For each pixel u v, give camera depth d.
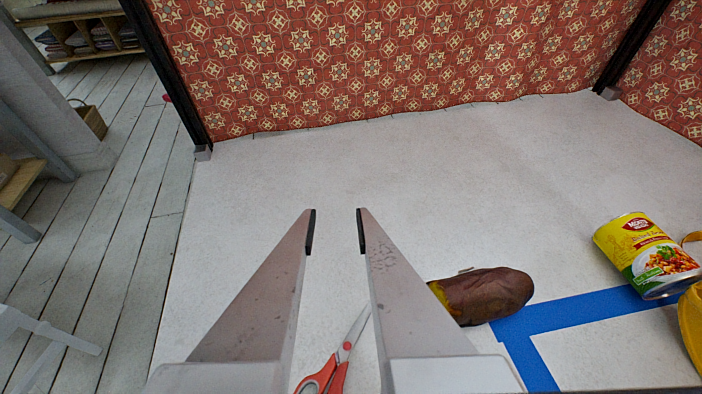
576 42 0.692
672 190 0.545
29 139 1.604
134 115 2.367
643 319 0.395
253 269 0.471
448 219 0.522
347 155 0.653
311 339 0.396
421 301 0.084
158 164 1.934
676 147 0.625
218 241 0.511
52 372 1.118
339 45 0.603
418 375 0.061
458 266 0.460
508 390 0.058
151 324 1.227
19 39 2.700
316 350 0.387
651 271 0.381
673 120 0.658
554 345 0.378
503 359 0.064
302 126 0.725
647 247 0.391
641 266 0.391
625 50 0.693
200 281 0.461
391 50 0.632
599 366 0.360
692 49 0.599
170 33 0.528
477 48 0.670
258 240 0.509
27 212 1.691
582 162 0.606
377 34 0.601
